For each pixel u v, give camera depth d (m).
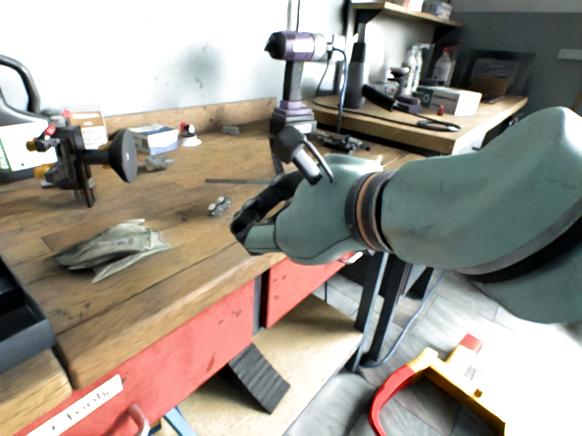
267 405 0.873
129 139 0.488
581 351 1.390
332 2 1.181
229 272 0.387
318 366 1.000
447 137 0.838
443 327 1.459
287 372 0.975
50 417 0.289
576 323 1.535
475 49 1.723
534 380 1.251
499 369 1.284
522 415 1.040
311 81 1.252
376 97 1.041
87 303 0.328
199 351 0.423
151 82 0.784
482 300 1.634
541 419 1.118
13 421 0.245
